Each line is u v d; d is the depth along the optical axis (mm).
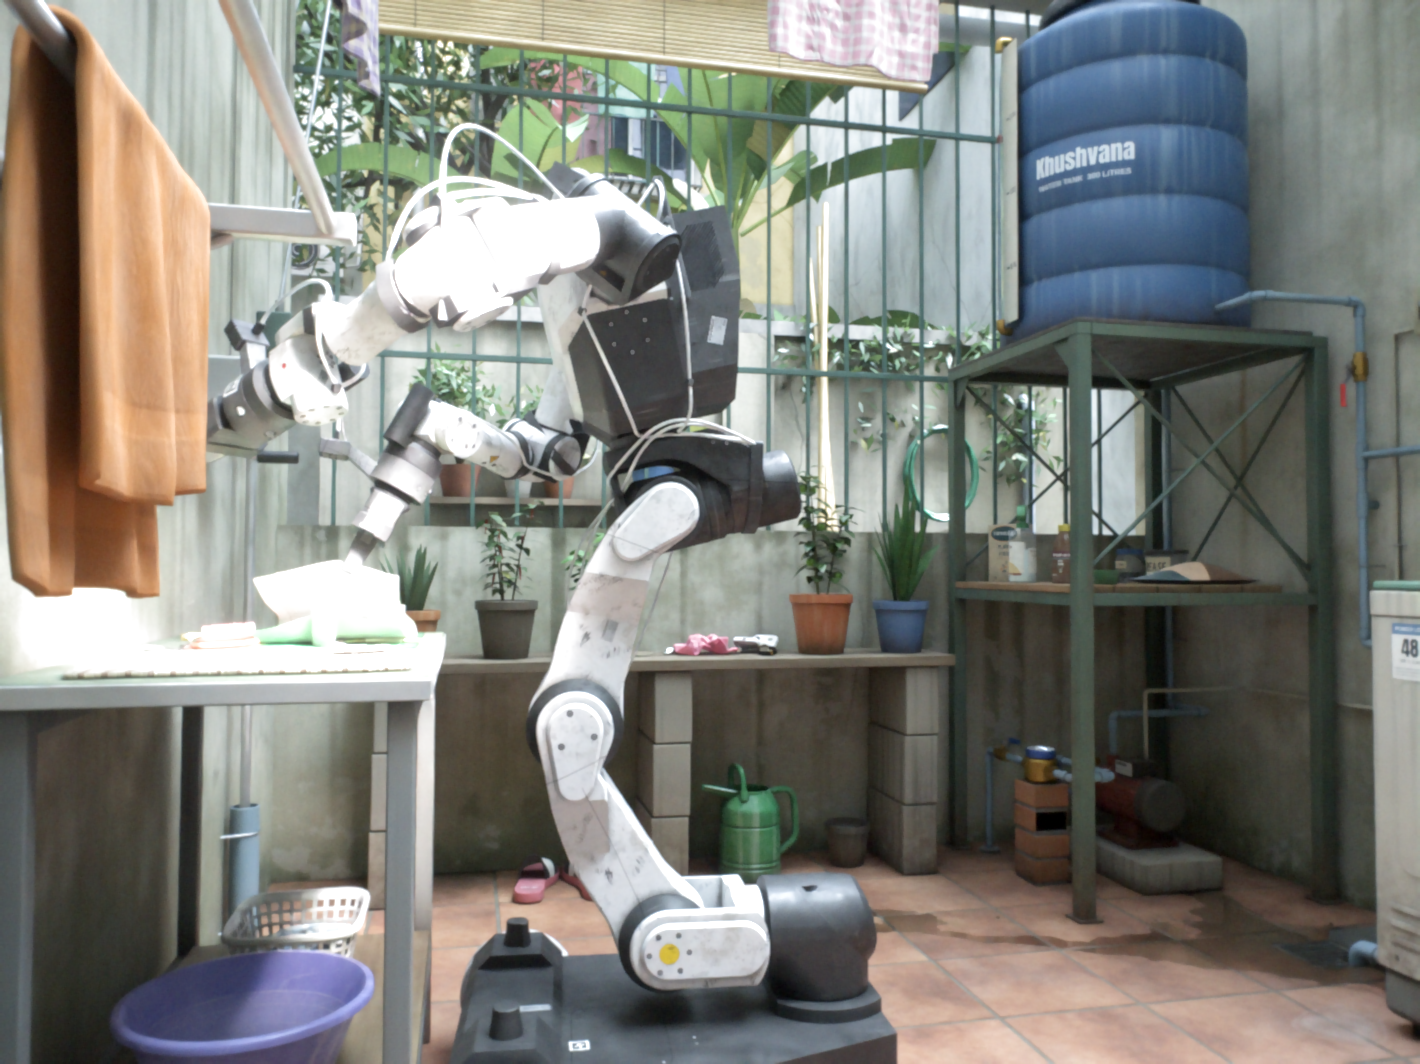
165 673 1158
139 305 816
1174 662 3394
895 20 2385
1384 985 2175
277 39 2798
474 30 3013
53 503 732
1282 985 2172
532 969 1731
